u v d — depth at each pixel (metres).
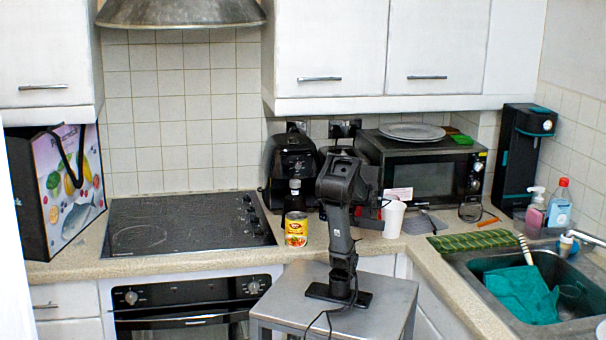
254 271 1.875
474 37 2.053
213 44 2.157
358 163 1.449
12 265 0.525
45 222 1.719
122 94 2.140
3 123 1.779
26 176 1.662
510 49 2.109
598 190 1.869
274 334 1.971
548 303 1.807
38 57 1.739
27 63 1.737
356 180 1.458
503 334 1.446
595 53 1.851
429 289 1.819
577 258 1.842
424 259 1.832
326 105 2.012
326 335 1.480
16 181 1.680
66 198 1.843
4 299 0.480
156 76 2.148
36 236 1.719
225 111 2.255
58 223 1.801
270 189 2.094
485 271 1.865
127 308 1.812
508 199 2.194
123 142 2.202
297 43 1.915
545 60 2.123
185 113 2.222
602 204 1.853
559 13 2.019
